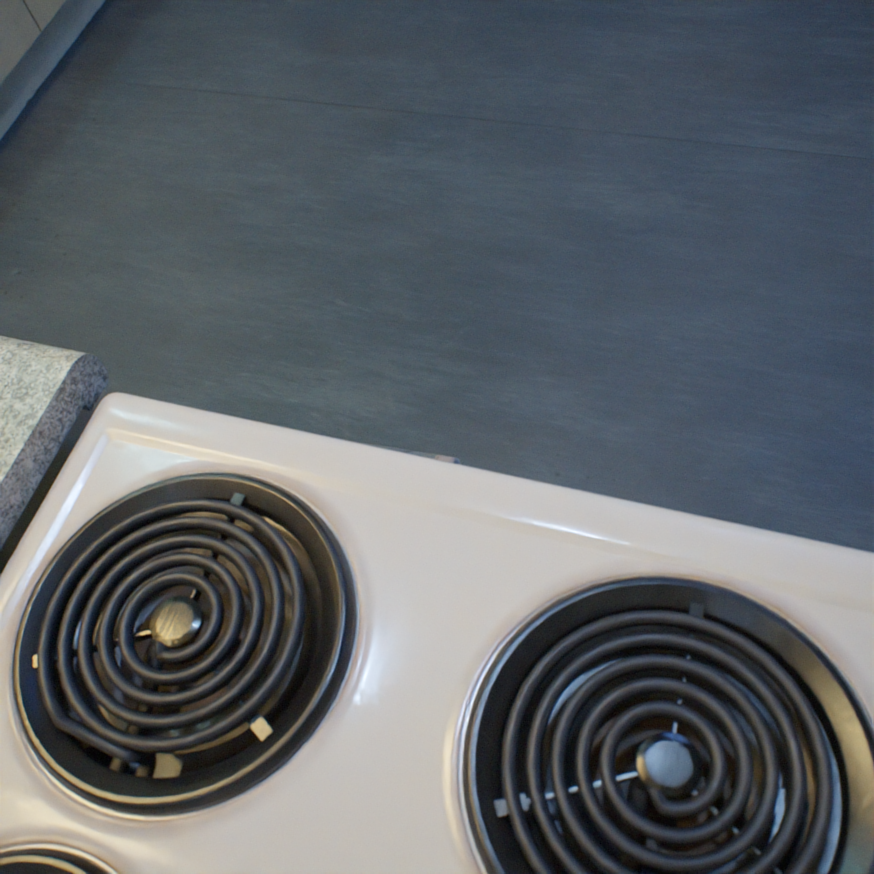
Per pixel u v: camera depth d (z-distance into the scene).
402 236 1.903
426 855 0.476
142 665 0.535
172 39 2.385
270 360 1.782
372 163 2.031
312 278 1.878
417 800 0.490
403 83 2.159
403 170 2.005
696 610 0.513
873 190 1.786
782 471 1.506
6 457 0.608
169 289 1.920
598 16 2.183
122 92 2.298
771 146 1.885
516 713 0.489
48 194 2.135
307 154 2.078
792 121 1.913
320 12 2.353
